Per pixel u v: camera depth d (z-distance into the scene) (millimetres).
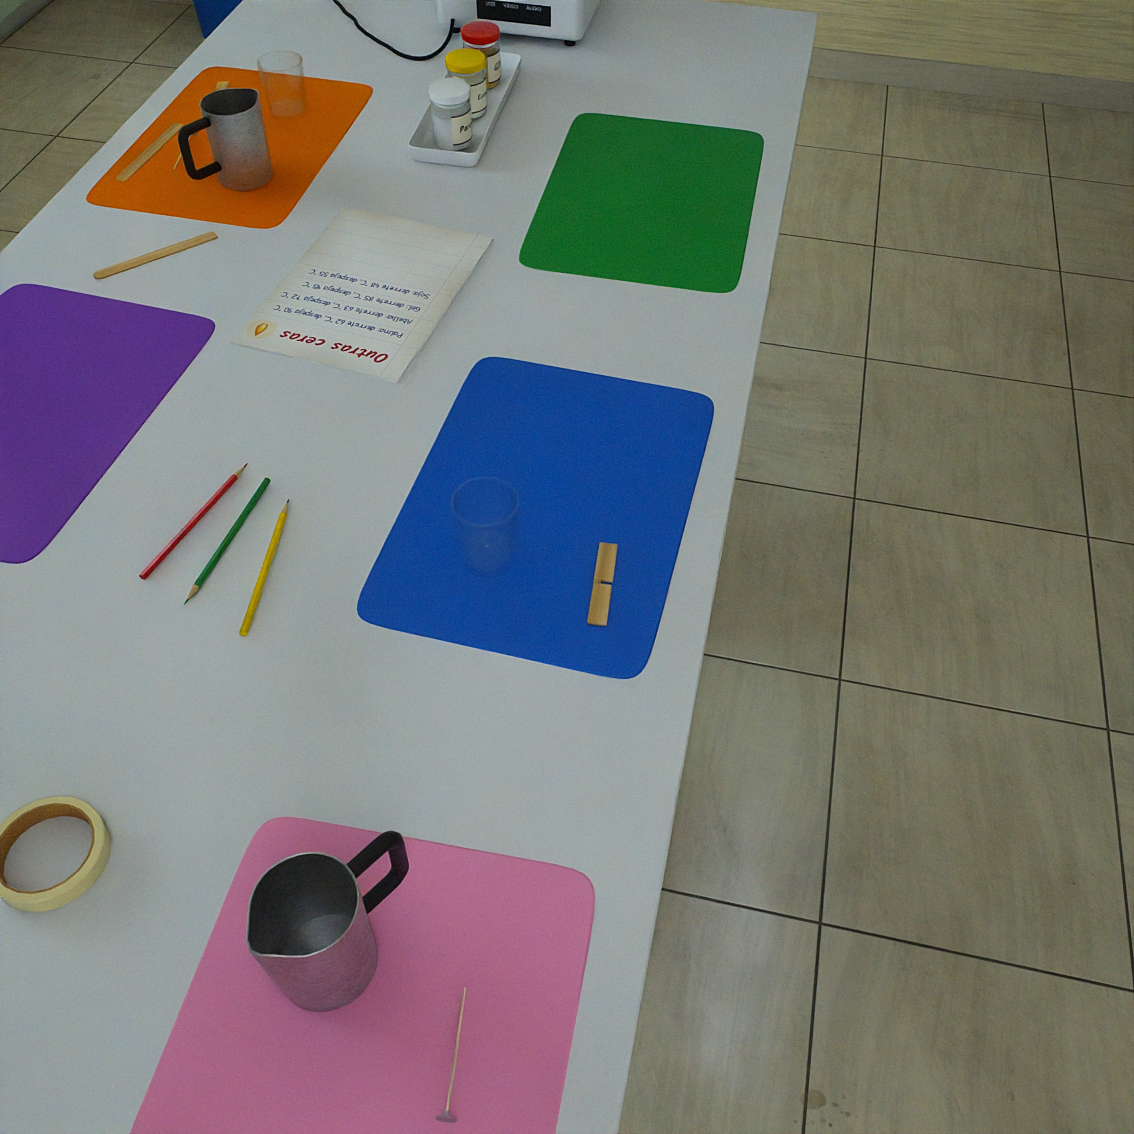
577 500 1119
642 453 1164
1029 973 1601
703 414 1204
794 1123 1469
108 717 949
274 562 1064
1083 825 1754
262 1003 795
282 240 1410
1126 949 1626
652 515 1107
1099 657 1967
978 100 3267
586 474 1143
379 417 1198
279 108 1623
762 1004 1569
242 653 994
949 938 1633
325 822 888
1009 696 1910
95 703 958
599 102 1649
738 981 1589
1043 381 2449
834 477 2249
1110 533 2158
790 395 2410
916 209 2888
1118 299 2647
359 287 1340
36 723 945
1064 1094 1496
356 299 1325
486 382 1235
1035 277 2700
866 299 2636
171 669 982
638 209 1462
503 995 800
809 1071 1512
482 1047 777
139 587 1042
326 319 1300
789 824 1750
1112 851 1726
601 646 1002
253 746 933
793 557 2109
